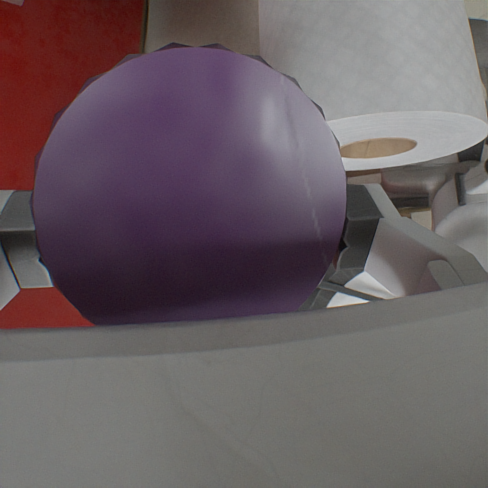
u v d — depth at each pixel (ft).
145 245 0.247
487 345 0.188
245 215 0.272
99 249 0.234
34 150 2.286
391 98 0.523
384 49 0.536
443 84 0.544
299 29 0.584
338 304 0.832
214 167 0.257
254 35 2.945
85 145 0.222
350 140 0.647
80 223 0.227
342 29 0.550
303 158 0.282
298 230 0.290
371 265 0.339
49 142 0.212
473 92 0.584
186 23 3.261
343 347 0.177
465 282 0.263
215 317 0.275
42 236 0.218
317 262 0.301
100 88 0.220
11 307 1.985
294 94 0.271
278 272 0.289
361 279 0.866
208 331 0.173
